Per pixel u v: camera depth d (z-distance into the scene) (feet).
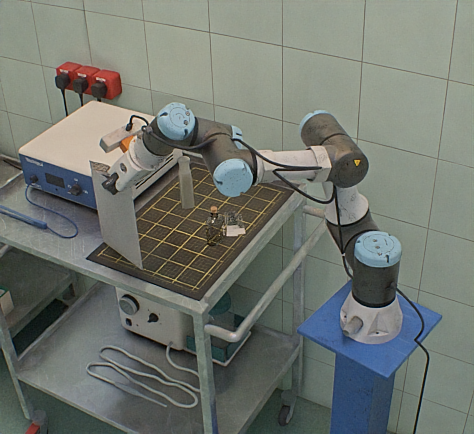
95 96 6.716
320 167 4.189
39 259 8.859
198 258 5.449
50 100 7.419
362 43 5.415
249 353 7.102
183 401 6.641
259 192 6.115
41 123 7.678
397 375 7.081
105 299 7.767
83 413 7.860
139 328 7.203
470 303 6.192
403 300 5.260
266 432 7.616
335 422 5.652
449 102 5.322
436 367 6.775
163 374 6.874
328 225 5.035
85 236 5.713
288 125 6.145
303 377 7.783
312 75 5.774
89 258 5.479
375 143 5.824
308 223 6.609
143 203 6.050
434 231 5.989
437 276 6.215
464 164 5.530
